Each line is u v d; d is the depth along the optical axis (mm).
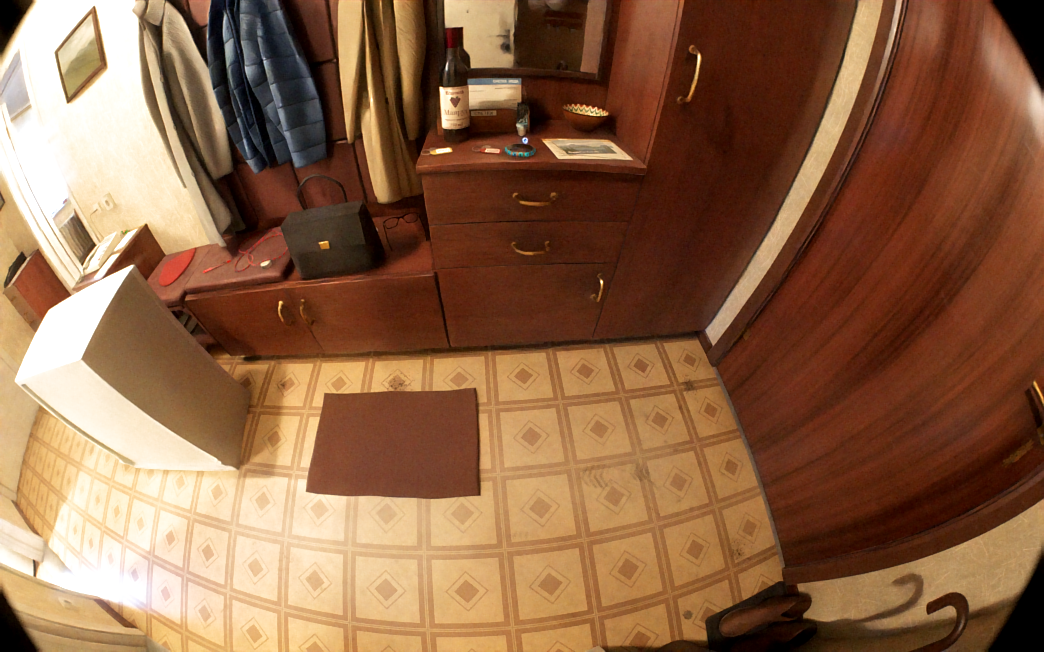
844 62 417
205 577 620
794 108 567
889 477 429
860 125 450
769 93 549
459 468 1014
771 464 912
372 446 1041
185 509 759
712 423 1129
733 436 1088
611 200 811
